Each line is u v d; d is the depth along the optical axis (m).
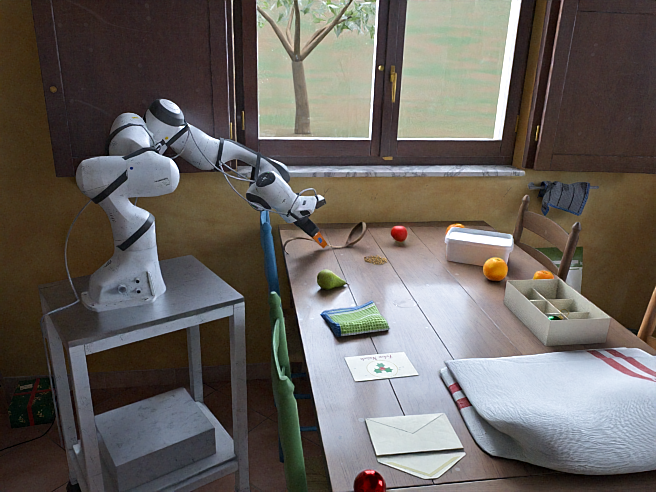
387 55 2.141
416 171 2.260
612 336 1.449
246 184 2.216
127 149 1.509
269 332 2.466
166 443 1.653
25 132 2.026
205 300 1.537
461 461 0.998
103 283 1.467
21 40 1.921
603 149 2.267
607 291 2.661
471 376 1.187
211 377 2.491
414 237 2.136
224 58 1.957
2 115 1.995
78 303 1.497
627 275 2.646
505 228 2.459
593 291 2.649
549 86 2.171
